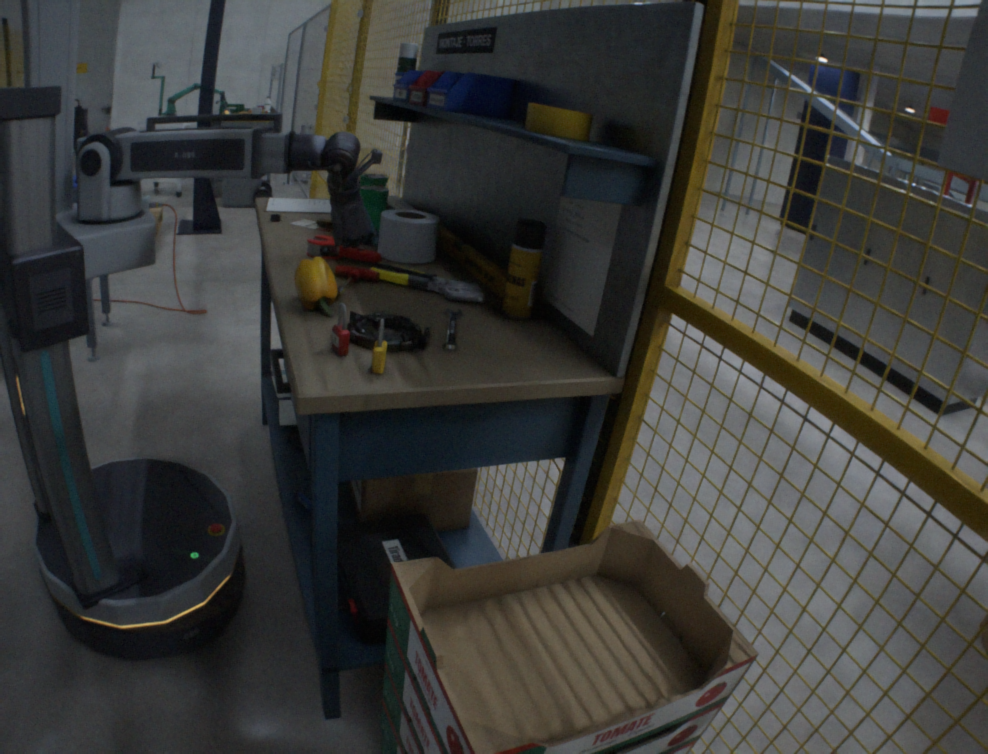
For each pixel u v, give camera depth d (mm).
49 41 913
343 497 1730
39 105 730
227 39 7711
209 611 1356
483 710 694
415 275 1394
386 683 876
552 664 777
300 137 1070
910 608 629
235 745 1154
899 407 3654
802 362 826
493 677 745
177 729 1143
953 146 546
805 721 1398
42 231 831
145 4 6885
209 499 1564
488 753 540
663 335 1106
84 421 2150
